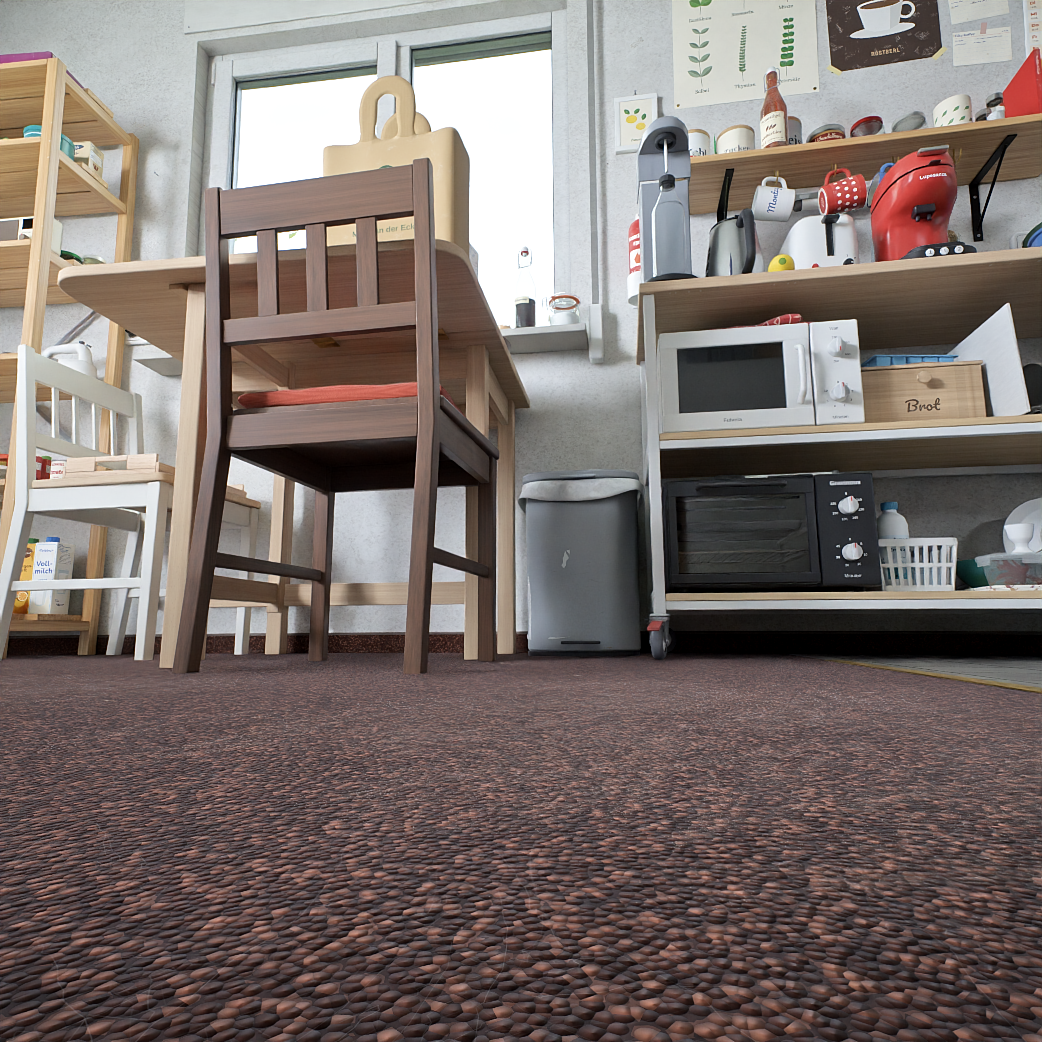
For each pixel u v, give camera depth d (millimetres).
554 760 325
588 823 219
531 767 309
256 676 975
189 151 2430
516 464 2073
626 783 276
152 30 2533
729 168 1904
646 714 503
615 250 2132
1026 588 1415
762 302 1668
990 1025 110
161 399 2293
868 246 2014
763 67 2148
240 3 2483
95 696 690
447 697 639
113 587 1699
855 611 1822
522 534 2036
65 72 2138
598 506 1712
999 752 353
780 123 1881
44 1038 108
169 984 123
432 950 133
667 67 2201
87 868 183
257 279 1311
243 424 1185
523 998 116
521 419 2093
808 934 141
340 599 1579
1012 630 1800
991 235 1966
